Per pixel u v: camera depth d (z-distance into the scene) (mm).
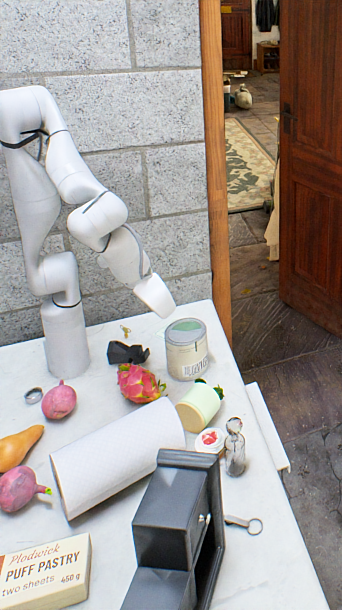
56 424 1200
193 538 836
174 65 1458
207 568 916
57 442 1157
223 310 1828
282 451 1185
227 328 1860
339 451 2125
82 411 1237
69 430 1187
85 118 1402
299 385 2444
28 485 1006
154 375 1294
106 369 1363
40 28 1291
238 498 1056
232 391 1313
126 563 935
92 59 1364
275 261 3424
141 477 1056
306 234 2736
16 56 1288
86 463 988
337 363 2588
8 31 1264
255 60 9030
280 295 3018
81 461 988
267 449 1168
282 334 2769
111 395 1285
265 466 1125
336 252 2597
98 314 1601
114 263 1048
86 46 1348
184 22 1432
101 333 1489
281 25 2499
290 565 944
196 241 1665
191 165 1574
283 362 2582
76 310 1292
